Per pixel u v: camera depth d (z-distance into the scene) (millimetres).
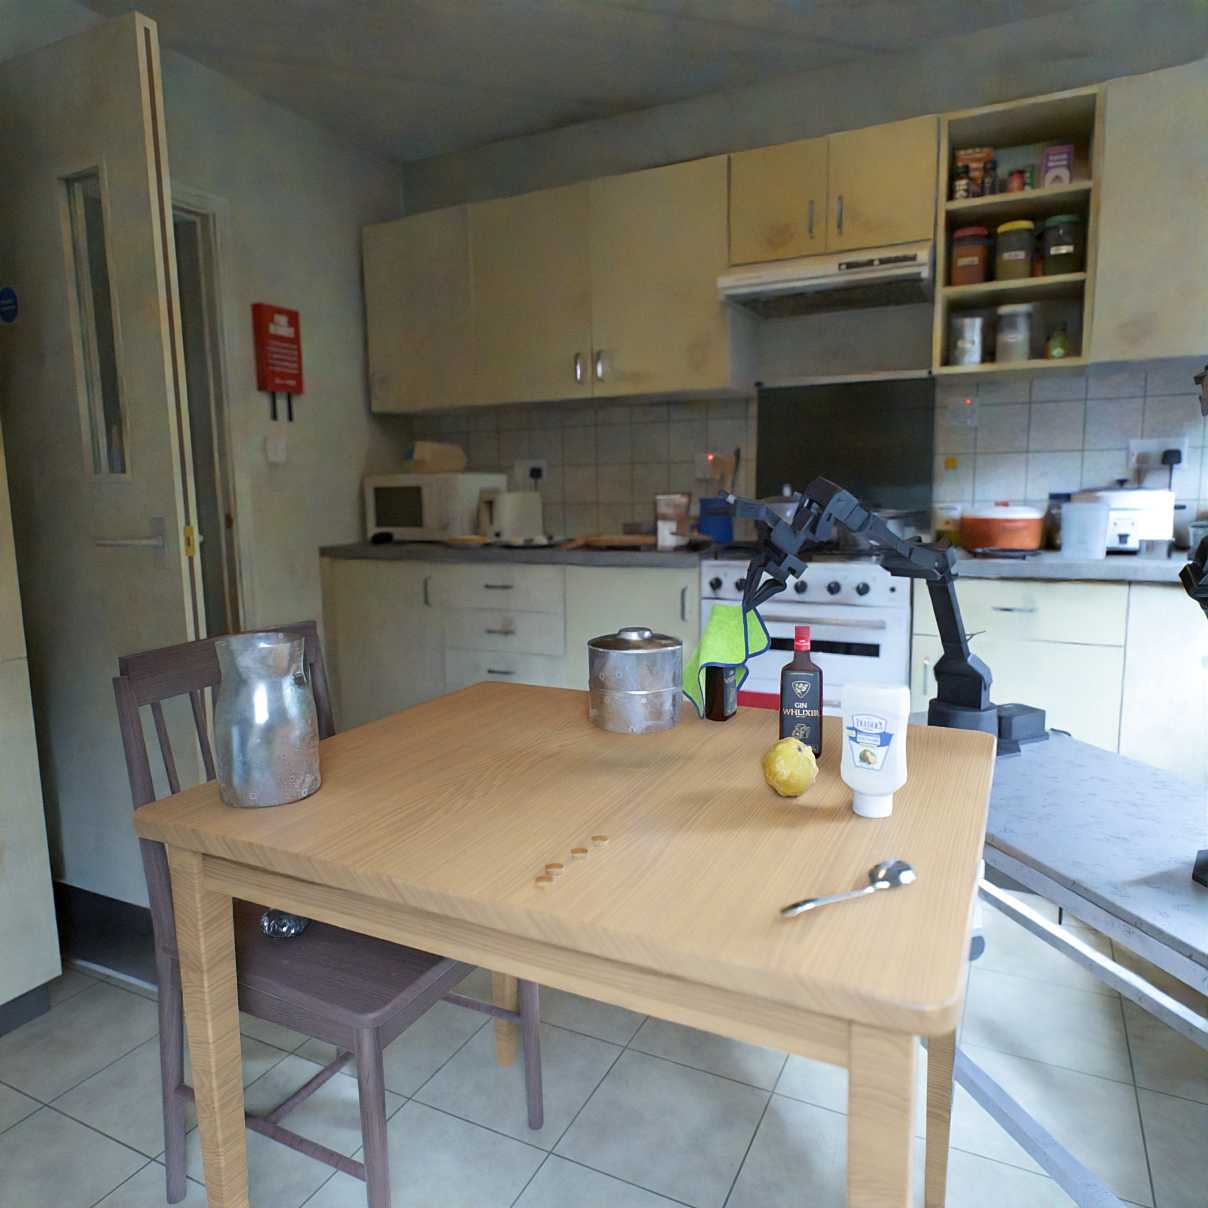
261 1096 1580
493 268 3018
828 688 2410
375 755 1180
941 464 2745
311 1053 1699
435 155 3425
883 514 2584
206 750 1361
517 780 1069
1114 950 2023
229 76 2748
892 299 2620
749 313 2769
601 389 2892
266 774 981
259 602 2975
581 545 2812
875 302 2660
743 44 2600
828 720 1317
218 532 2880
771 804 976
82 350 1760
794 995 638
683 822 928
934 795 995
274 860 876
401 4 2357
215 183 2741
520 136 3254
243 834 914
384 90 2862
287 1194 1359
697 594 2557
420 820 945
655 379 2801
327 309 3195
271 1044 1729
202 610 1735
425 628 3036
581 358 2910
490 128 3177
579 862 833
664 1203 1330
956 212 2416
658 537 2719
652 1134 1472
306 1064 1667
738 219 2614
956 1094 1557
